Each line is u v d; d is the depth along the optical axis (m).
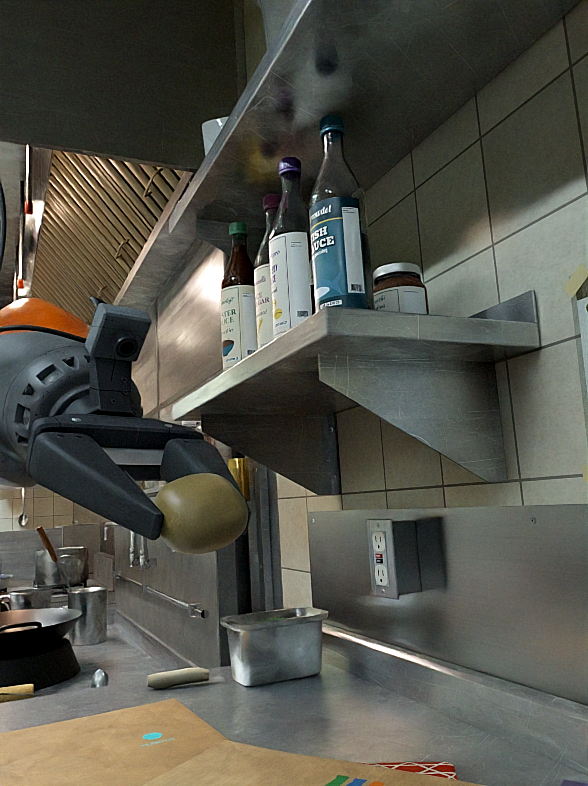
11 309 0.565
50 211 2.536
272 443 1.179
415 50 0.771
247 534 1.513
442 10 0.710
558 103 0.739
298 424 1.207
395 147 0.982
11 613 1.900
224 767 0.719
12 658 1.572
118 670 1.713
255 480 1.520
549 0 0.705
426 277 0.962
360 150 0.985
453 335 0.703
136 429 0.439
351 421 1.157
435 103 0.878
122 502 0.345
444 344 0.710
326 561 1.232
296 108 0.871
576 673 0.701
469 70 0.813
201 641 1.686
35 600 2.032
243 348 1.055
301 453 1.199
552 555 0.734
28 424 0.465
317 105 0.867
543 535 0.746
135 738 0.835
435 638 0.925
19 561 3.354
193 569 1.765
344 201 0.780
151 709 0.954
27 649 1.608
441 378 0.785
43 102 1.448
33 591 2.135
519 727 0.742
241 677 1.054
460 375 0.797
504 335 0.733
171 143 1.559
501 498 0.811
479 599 0.843
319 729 0.834
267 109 0.870
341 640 1.124
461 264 0.889
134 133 1.524
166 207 1.834
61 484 0.372
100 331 0.445
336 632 1.150
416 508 0.974
